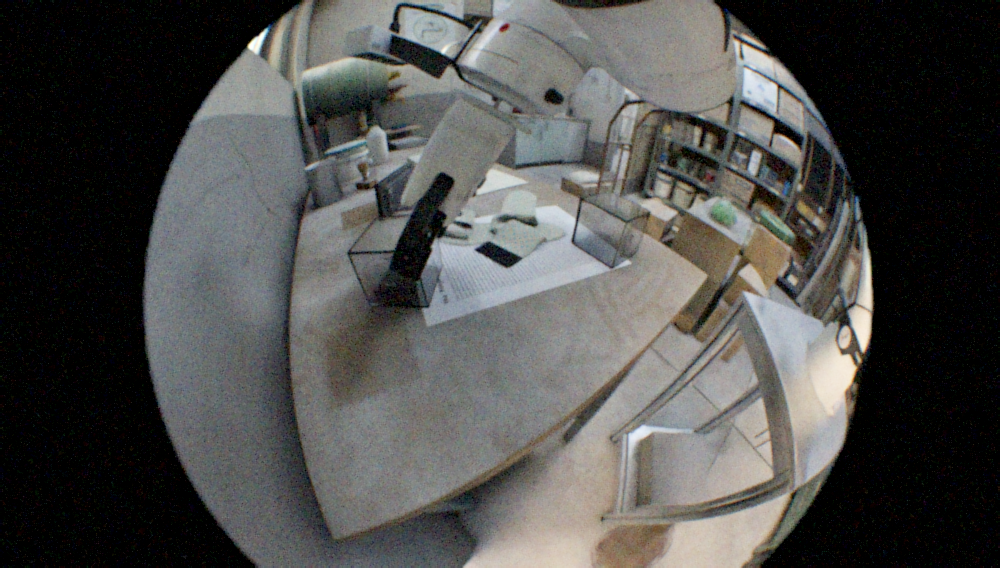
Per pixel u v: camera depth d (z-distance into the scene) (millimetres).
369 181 555
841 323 145
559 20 92
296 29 301
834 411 127
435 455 166
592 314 274
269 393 165
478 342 244
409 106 1464
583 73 134
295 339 230
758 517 462
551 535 659
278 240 324
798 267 1530
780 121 1034
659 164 2572
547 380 216
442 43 1211
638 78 95
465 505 501
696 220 1060
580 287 306
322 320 253
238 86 96
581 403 201
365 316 261
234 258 164
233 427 90
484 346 241
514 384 213
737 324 371
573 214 457
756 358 295
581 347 242
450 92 1553
